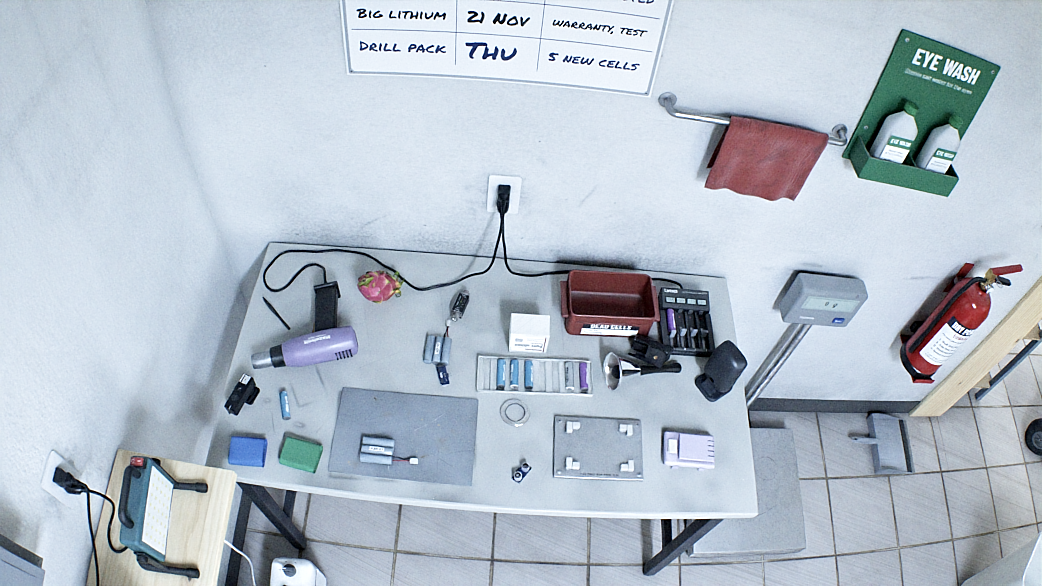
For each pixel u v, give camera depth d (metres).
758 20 1.055
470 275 1.576
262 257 1.706
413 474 1.304
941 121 1.158
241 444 1.287
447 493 1.288
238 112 1.297
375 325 1.512
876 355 1.954
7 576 0.622
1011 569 1.515
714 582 1.908
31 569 0.685
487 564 1.923
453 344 1.496
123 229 1.131
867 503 2.072
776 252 1.577
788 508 1.982
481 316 1.545
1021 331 1.764
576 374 1.459
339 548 1.916
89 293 1.022
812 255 1.574
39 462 0.856
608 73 1.188
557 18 1.096
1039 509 2.016
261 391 1.390
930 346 1.646
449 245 1.633
